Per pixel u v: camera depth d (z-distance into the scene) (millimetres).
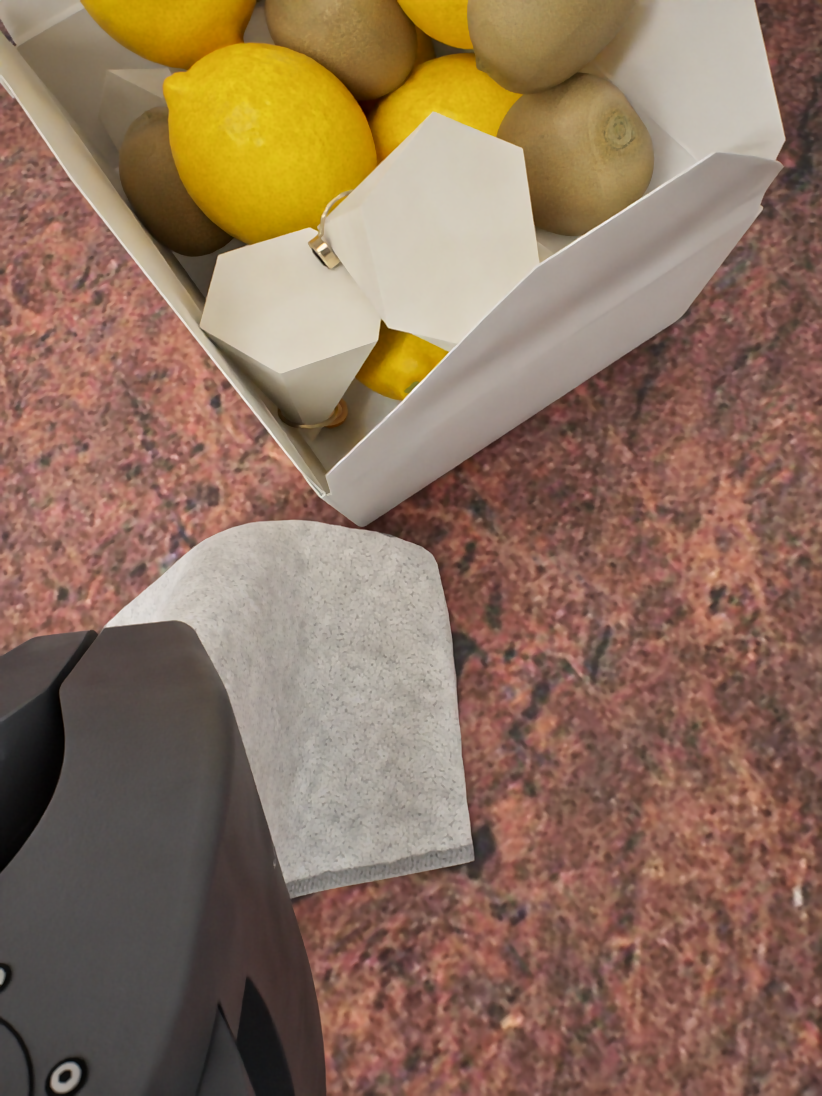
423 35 348
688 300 331
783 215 361
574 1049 277
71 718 146
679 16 273
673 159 306
